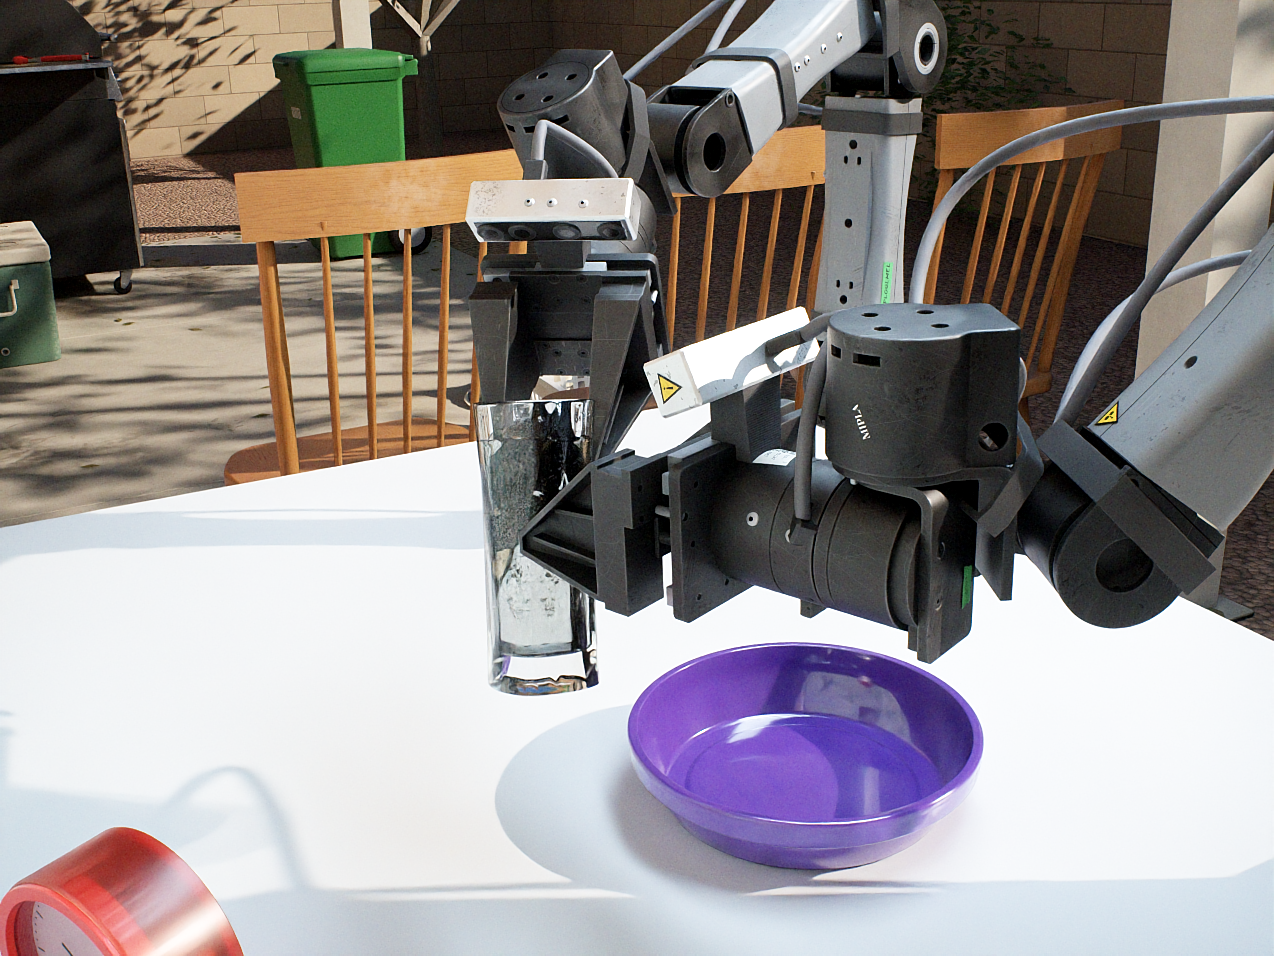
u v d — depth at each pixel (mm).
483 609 1031
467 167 1803
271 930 687
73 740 863
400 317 5015
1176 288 2411
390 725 874
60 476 3486
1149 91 5801
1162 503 543
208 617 1027
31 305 4459
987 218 6753
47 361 4544
